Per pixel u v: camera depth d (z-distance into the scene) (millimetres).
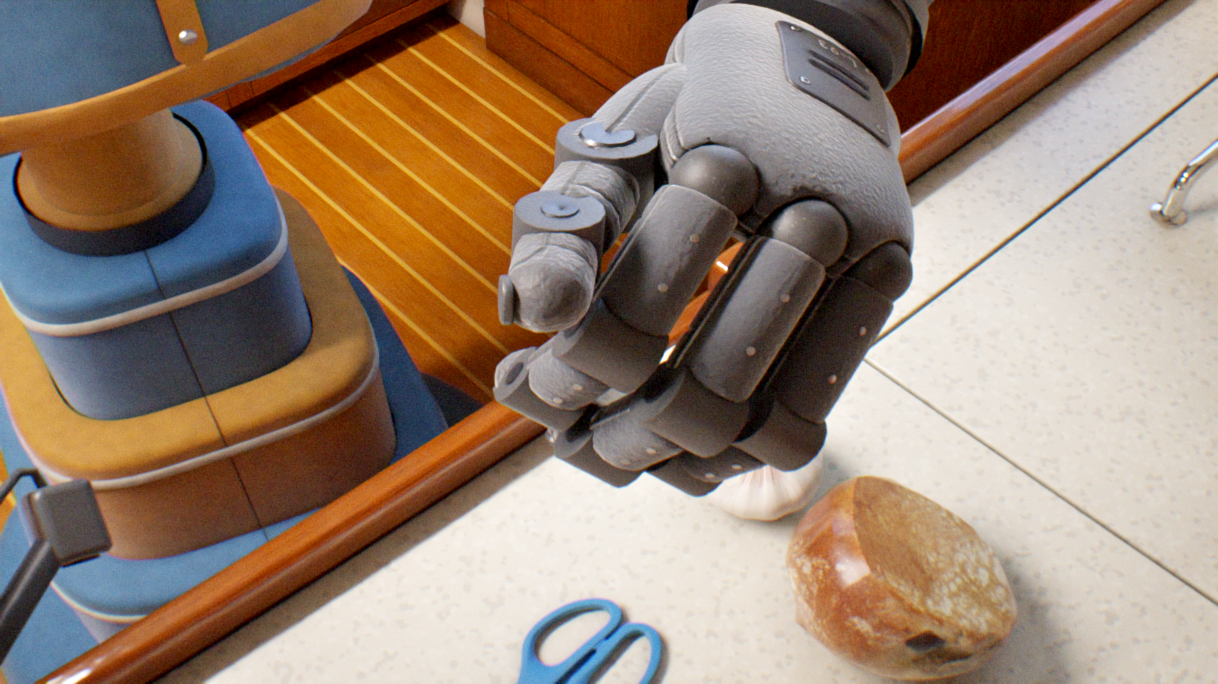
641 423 307
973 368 734
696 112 338
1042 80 883
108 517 1053
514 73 2194
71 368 981
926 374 732
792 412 319
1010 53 1413
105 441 1012
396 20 2144
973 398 719
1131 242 797
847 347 324
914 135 823
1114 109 882
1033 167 845
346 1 806
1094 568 641
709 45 373
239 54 775
